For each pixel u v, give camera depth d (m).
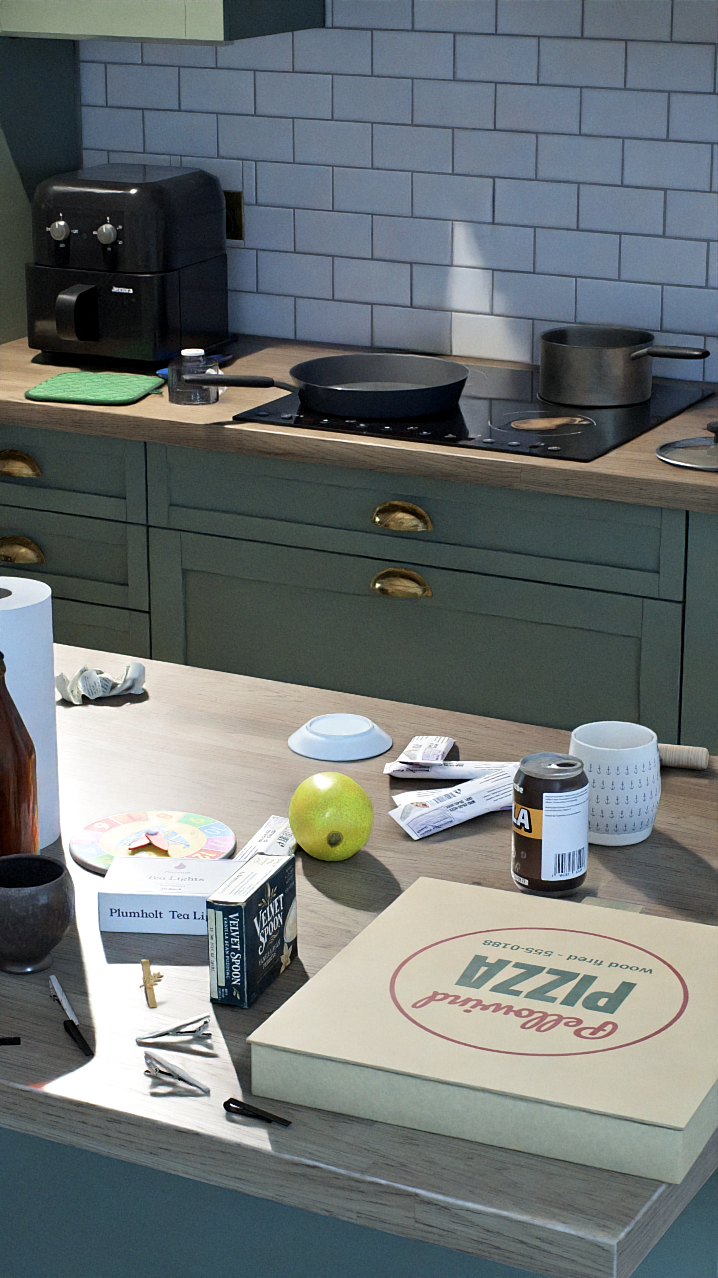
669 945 2.047
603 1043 1.885
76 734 2.648
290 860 2.104
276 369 4.354
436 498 3.871
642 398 4.075
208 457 4.031
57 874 2.130
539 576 3.816
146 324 4.275
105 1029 2.011
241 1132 1.855
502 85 4.275
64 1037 1.998
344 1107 1.877
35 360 4.427
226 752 2.598
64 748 2.609
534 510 3.790
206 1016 1.992
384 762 2.570
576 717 3.860
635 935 2.065
